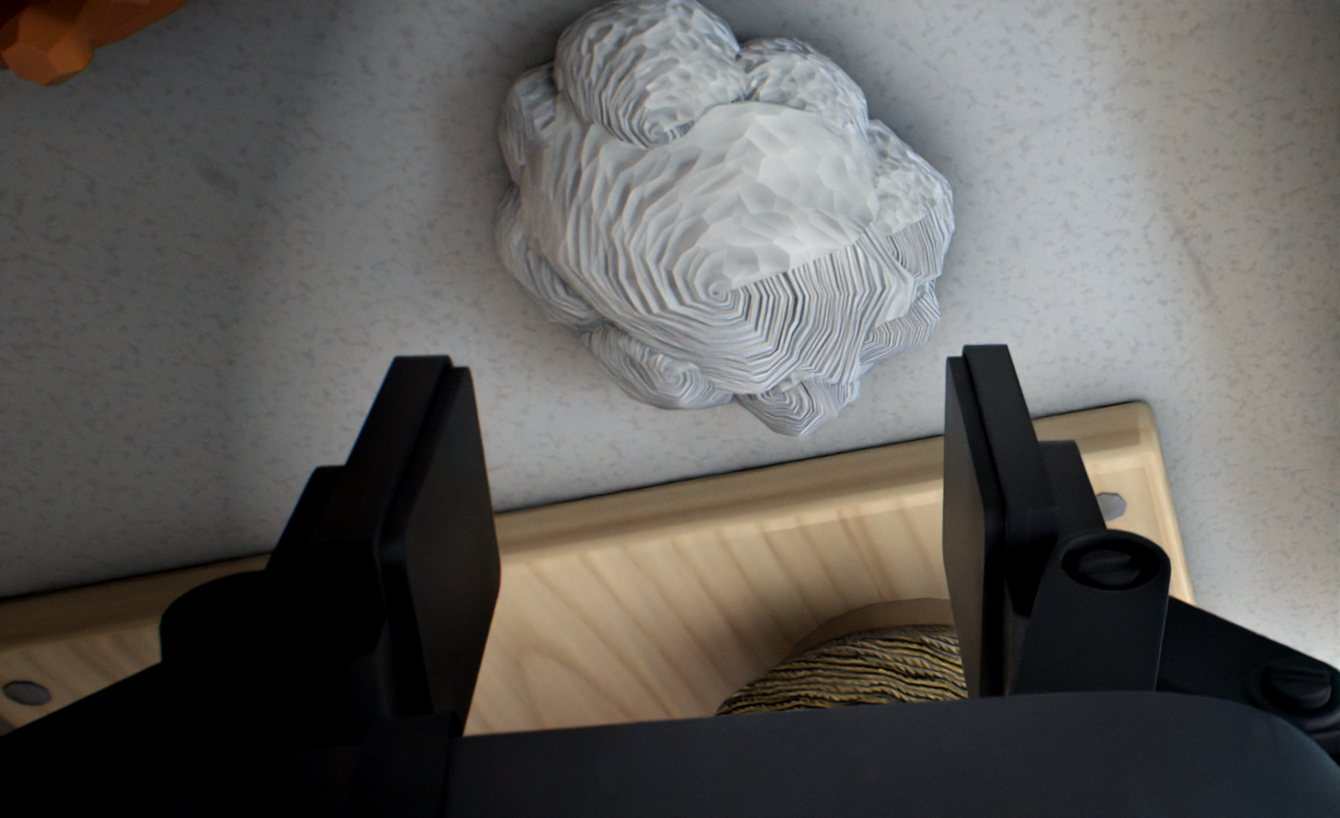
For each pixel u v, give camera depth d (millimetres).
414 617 138
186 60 220
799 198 224
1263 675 139
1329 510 319
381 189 239
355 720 132
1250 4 230
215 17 215
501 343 264
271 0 214
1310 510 318
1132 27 231
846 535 286
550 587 288
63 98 222
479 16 219
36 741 118
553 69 217
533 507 295
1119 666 130
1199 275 268
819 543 287
